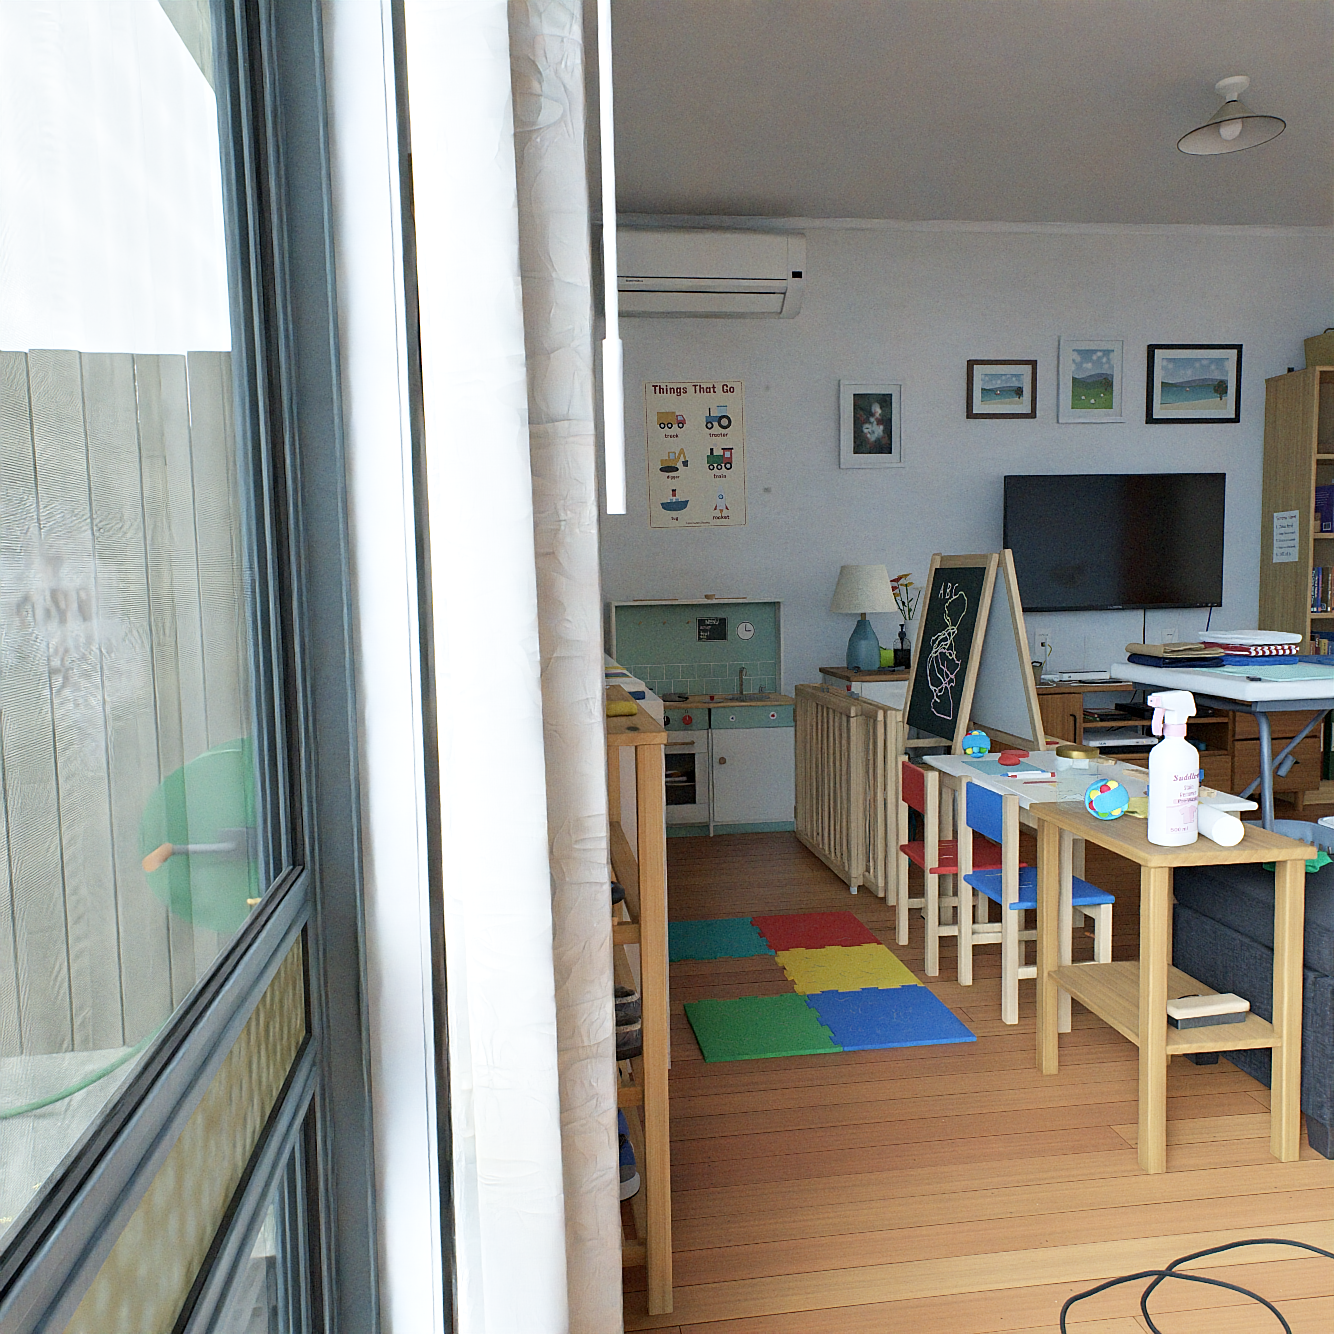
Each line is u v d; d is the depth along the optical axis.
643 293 4.209
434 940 1.197
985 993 2.653
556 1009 0.978
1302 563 4.574
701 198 4.156
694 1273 1.624
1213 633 3.100
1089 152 3.794
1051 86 3.267
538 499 0.937
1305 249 4.749
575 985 0.987
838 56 3.040
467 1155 1.001
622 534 4.435
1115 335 4.636
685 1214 1.771
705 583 4.500
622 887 1.576
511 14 0.899
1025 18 2.861
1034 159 3.844
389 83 1.096
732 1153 1.951
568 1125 0.992
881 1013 2.520
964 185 4.084
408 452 1.127
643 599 4.403
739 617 4.502
